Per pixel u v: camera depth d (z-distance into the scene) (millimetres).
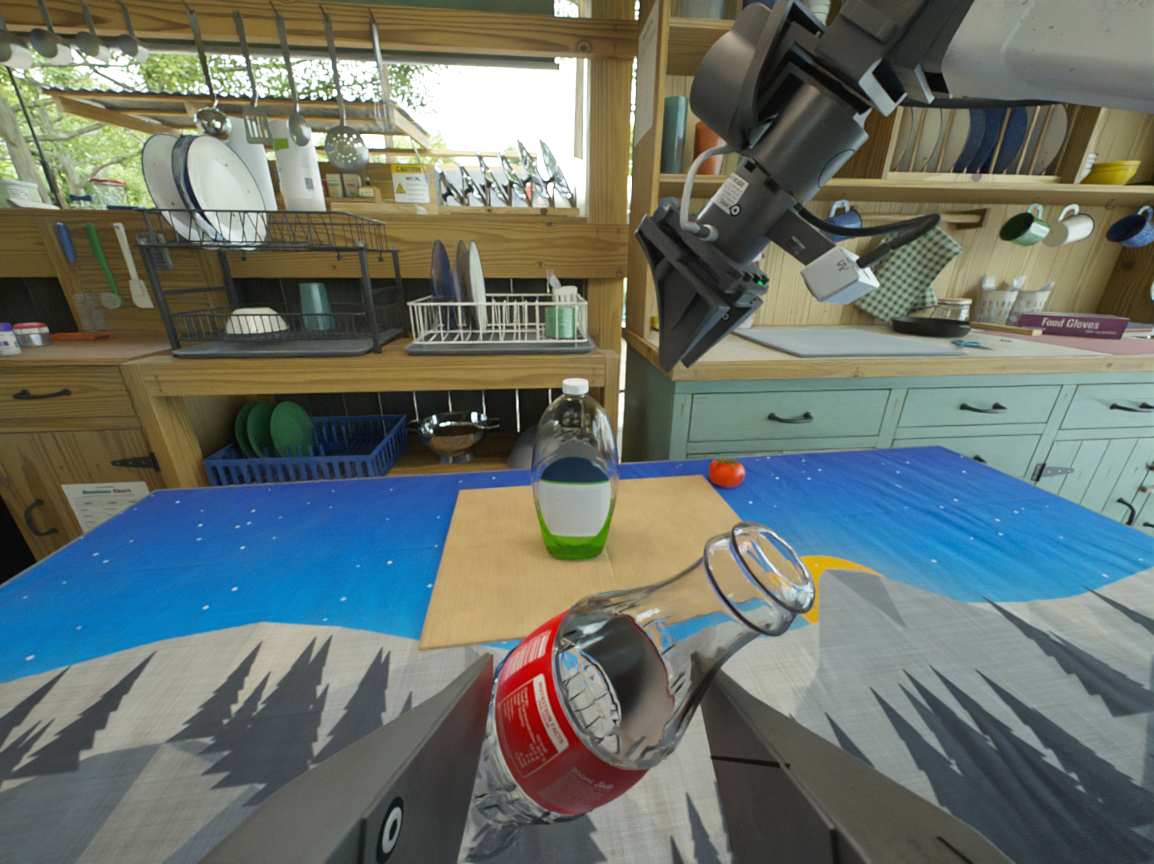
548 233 1407
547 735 110
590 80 1304
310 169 1381
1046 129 1207
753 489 686
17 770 302
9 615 434
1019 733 329
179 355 1006
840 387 1041
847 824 62
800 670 379
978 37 198
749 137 299
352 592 467
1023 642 408
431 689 361
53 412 1072
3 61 1100
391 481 706
